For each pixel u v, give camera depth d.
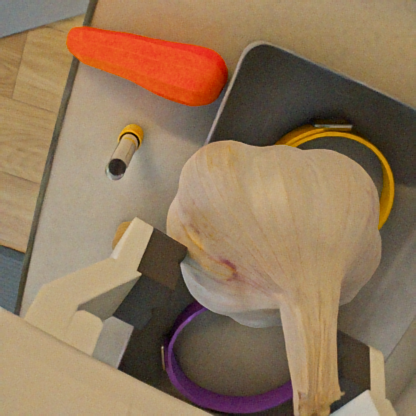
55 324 0.096
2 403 0.073
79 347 0.095
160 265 0.122
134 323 0.128
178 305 0.467
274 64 0.384
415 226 0.433
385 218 0.408
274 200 0.128
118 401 0.083
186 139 0.411
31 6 1.112
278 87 0.390
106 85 0.395
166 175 0.422
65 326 0.097
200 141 0.411
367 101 0.393
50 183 0.427
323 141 0.406
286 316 0.129
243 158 0.135
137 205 0.433
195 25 0.376
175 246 0.128
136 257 0.119
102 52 0.355
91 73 0.391
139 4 0.371
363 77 0.389
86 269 0.109
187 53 0.353
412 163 0.412
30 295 0.470
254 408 0.490
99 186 0.427
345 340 0.137
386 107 0.394
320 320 0.126
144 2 0.370
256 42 0.323
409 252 0.437
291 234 0.127
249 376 0.498
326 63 0.385
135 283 0.120
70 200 0.432
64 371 0.082
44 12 1.118
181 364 0.494
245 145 0.141
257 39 0.380
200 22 0.376
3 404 0.073
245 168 0.132
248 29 0.377
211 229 0.130
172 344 0.458
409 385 0.505
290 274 0.127
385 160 0.389
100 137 0.411
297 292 0.127
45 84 1.195
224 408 0.490
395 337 0.416
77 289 0.104
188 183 0.135
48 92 1.203
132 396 0.086
